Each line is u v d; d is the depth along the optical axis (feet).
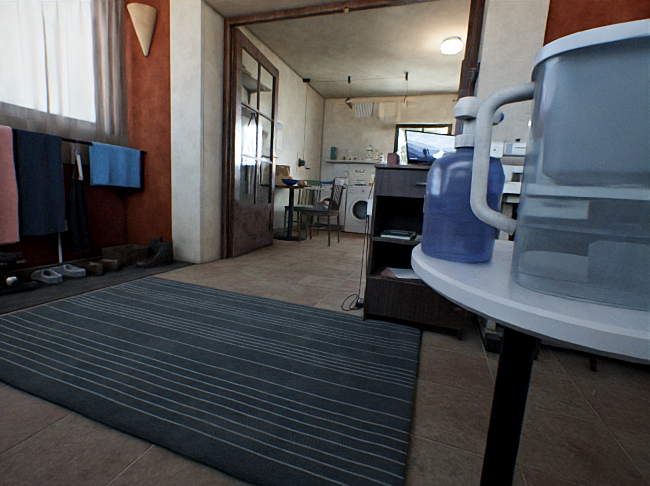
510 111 6.069
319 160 20.894
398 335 5.095
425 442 2.919
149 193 9.428
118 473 2.415
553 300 0.884
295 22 11.538
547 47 0.881
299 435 2.880
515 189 4.312
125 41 8.922
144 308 5.549
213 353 4.200
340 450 2.741
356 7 7.652
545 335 0.789
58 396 3.168
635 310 0.841
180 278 7.518
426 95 18.503
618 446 3.023
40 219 6.888
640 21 0.747
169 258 8.658
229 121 9.353
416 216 6.418
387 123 19.413
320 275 8.613
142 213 9.613
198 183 8.677
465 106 1.322
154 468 2.476
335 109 20.375
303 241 14.371
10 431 2.742
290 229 14.894
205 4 8.150
